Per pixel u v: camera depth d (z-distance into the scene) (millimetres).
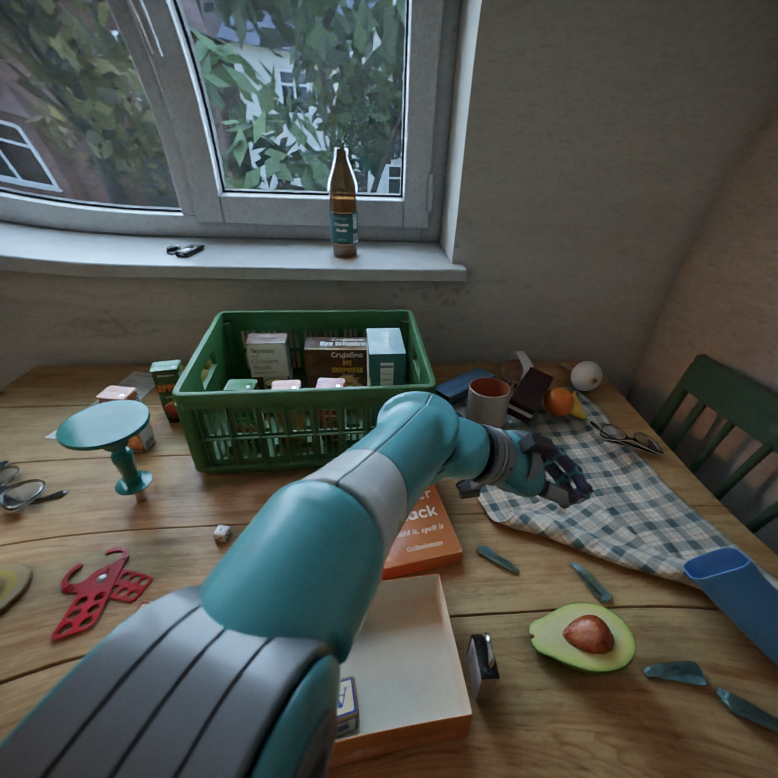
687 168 880
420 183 985
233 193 989
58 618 531
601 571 596
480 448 394
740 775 457
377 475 250
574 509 682
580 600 560
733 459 874
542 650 490
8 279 900
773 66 820
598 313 1050
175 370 770
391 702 457
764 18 787
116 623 521
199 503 667
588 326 1068
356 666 483
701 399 845
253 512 657
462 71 828
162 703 138
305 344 837
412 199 1003
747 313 842
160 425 818
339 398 650
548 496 447
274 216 1000
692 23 769
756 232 836
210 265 872
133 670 145
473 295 994
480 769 424
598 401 941
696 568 567
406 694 463
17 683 491
